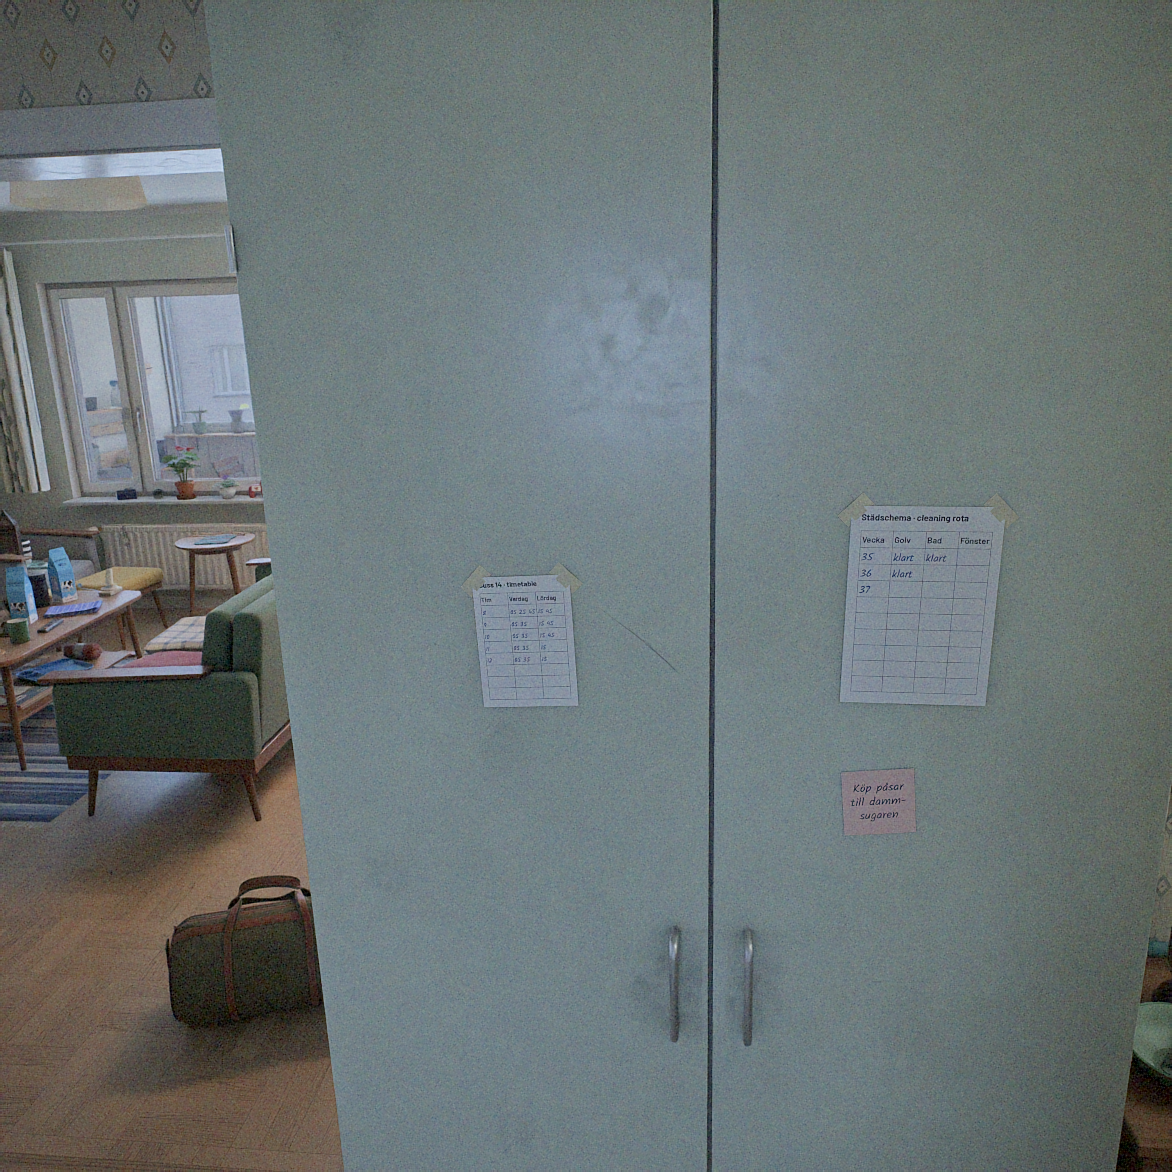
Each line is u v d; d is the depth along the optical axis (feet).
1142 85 2.777
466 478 3.302
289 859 11.137
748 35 2.850
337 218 3.116
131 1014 8.696
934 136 2.869
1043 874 3.467
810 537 3.230
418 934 3.821
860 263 2.985
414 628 3.471
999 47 2.789
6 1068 8.103
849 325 3.037
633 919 3.698
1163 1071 4.139
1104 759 3.328
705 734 3.461
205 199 18.222
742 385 3.121
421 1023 3.936
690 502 3.242
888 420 3.102
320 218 3.122
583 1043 3.877
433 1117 4.059
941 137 2.867
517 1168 4.084
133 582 18.711
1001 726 3.336
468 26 2.923
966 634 3.257
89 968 9.341
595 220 3.034
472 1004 3.884
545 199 3.033
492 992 3.858
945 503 3.153
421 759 3.611
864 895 3.566
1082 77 2.787
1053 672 3.265
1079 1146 3.758
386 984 3.902
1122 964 3.529
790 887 3.590
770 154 2.929
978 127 2.850
